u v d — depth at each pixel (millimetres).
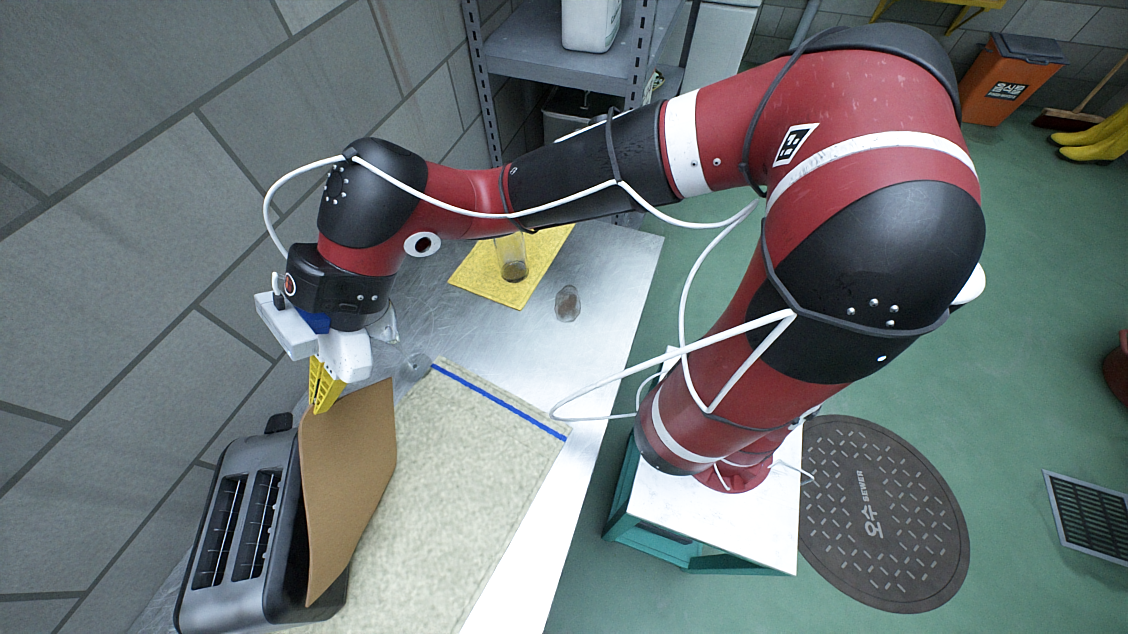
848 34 264
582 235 1090
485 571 676
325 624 641
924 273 190
